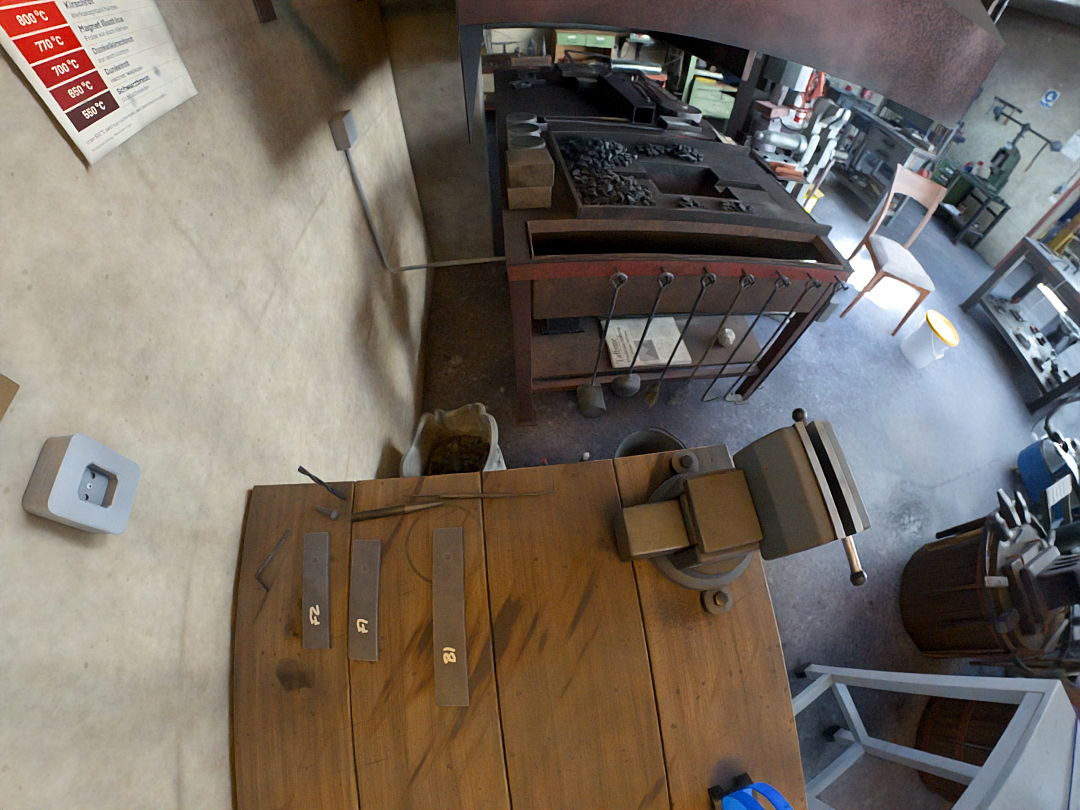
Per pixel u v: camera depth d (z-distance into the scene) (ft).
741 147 3.943
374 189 3.247
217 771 0.743
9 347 0.416
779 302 3.259
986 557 2.386
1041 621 1.762
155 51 0.643
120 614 0.638
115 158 0.643
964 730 2.008
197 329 1.139
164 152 0.837
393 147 3.801
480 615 1.202
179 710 0.716
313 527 1.330
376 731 0.962
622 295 3.045
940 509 4.138
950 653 2.725
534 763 0.939
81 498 0.550
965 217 8.874
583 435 4.773
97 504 0.596
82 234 0.589
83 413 0.633
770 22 1.189
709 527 1.007
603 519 1.395
